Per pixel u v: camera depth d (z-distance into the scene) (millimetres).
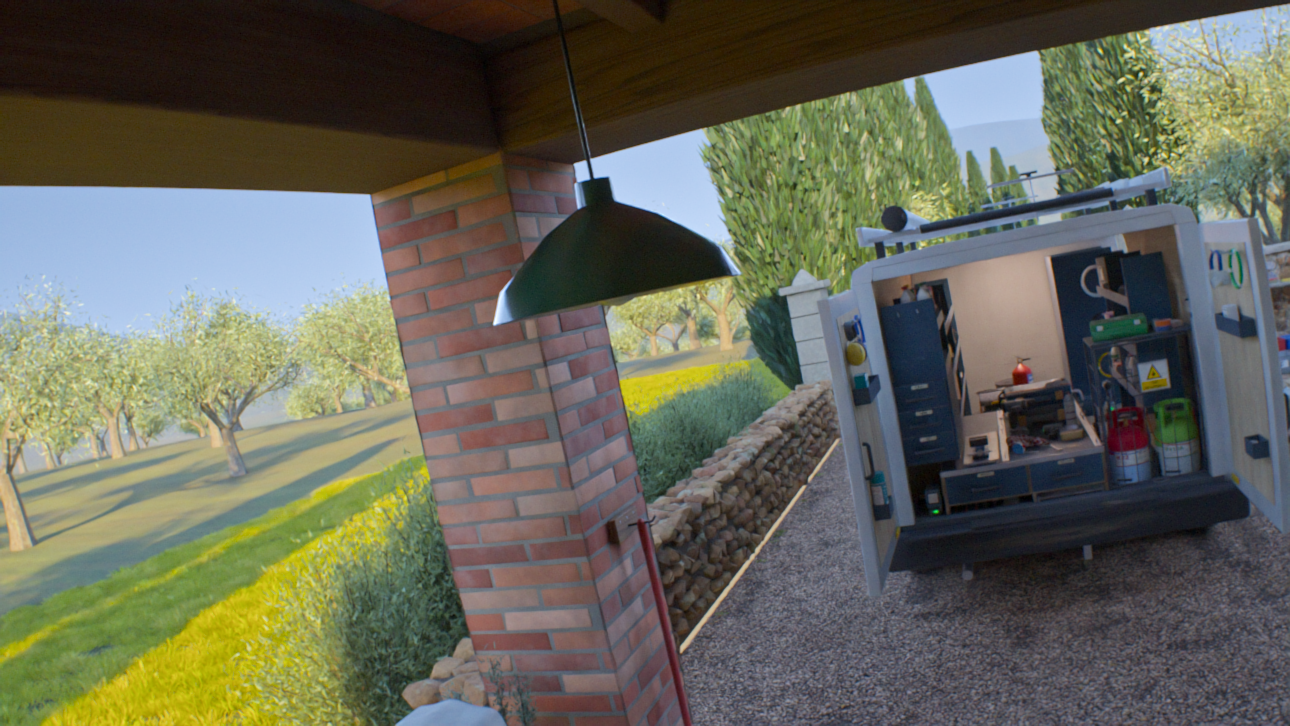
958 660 4052
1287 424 3076
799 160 13291
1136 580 4348
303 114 1617
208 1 1405
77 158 1393
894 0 1930
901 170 23600
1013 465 4447
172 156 1566
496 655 2541
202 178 1794
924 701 3738
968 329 7107
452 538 2540
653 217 1020
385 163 2125
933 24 1907
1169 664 3390
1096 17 1900
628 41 2171
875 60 2061
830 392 10561
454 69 2169
